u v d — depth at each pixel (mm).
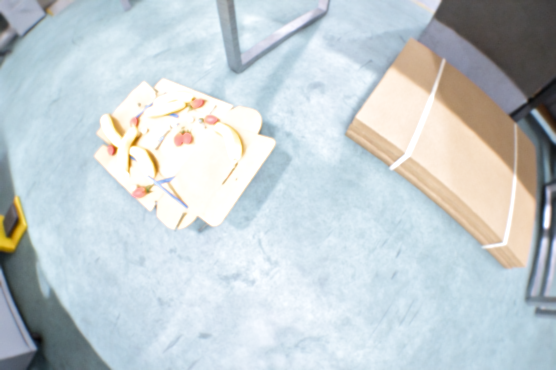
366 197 610
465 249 548
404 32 936
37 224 551
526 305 440
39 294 460
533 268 489
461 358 413
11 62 1029
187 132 626
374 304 505
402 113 596
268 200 605
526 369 323
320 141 672
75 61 867
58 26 1117
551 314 330
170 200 546
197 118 665
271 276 535
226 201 496
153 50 842
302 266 544
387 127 575
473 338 434
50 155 653
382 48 861
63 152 657
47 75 851
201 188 539
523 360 346
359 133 624
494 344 408
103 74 802
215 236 569
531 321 408
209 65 791
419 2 1145
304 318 496
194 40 857
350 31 897
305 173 634
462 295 495
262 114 705
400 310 495
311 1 1001
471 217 515
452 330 456
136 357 434
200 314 495
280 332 483
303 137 676
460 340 439
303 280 532
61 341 412
